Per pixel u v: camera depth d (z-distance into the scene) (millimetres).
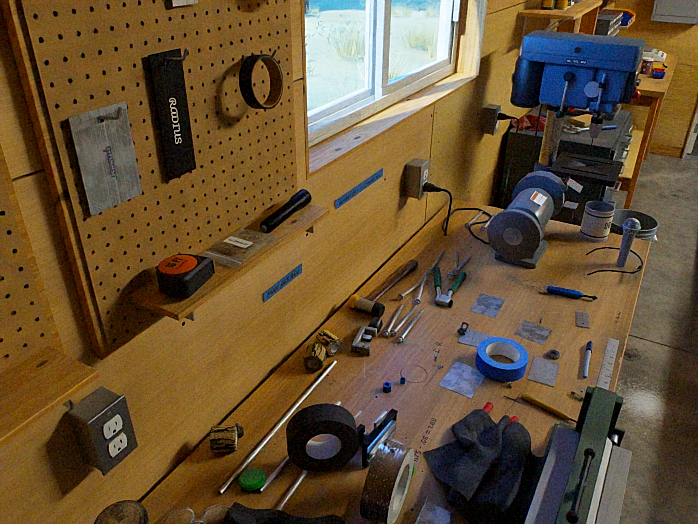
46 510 866
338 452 1071
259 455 1123
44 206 736
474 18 2068
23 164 697
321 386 1294
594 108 2069
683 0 4624
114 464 893
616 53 1933
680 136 5146
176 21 817
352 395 1269
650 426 2388
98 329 843
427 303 1582
